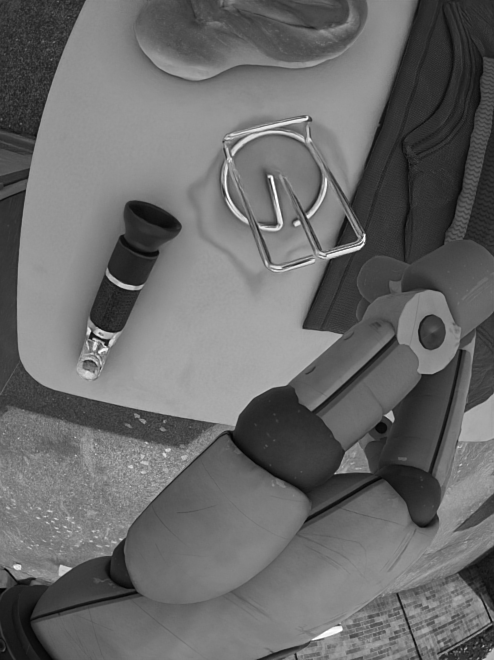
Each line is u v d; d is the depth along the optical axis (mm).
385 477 53
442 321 53
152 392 317
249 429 52
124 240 222
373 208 253
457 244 58
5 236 428
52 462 1368
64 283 253
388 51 193
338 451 51
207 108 207
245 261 268
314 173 240
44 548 1847
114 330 250
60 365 288
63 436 1292
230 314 288
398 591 3848
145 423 1304
